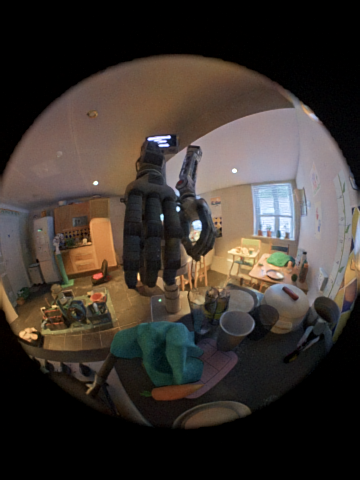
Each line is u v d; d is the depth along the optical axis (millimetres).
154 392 56
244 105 216
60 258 1581
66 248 1844
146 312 1349
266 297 246
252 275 835
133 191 183
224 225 2363
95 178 1564
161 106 417
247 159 873
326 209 179
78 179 1310
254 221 1789
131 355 125
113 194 2910
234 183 1791
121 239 3357
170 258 185
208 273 2519
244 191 1796
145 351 123
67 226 1943
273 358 81
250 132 431
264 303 241
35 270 1082
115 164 1326
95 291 1602
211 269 2723
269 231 1493
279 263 872
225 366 124
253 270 924
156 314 1020
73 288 1609
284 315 148
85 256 2224
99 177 1586
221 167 1210
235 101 234
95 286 1891
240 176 1415
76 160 786
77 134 377
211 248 399
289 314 138
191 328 283
